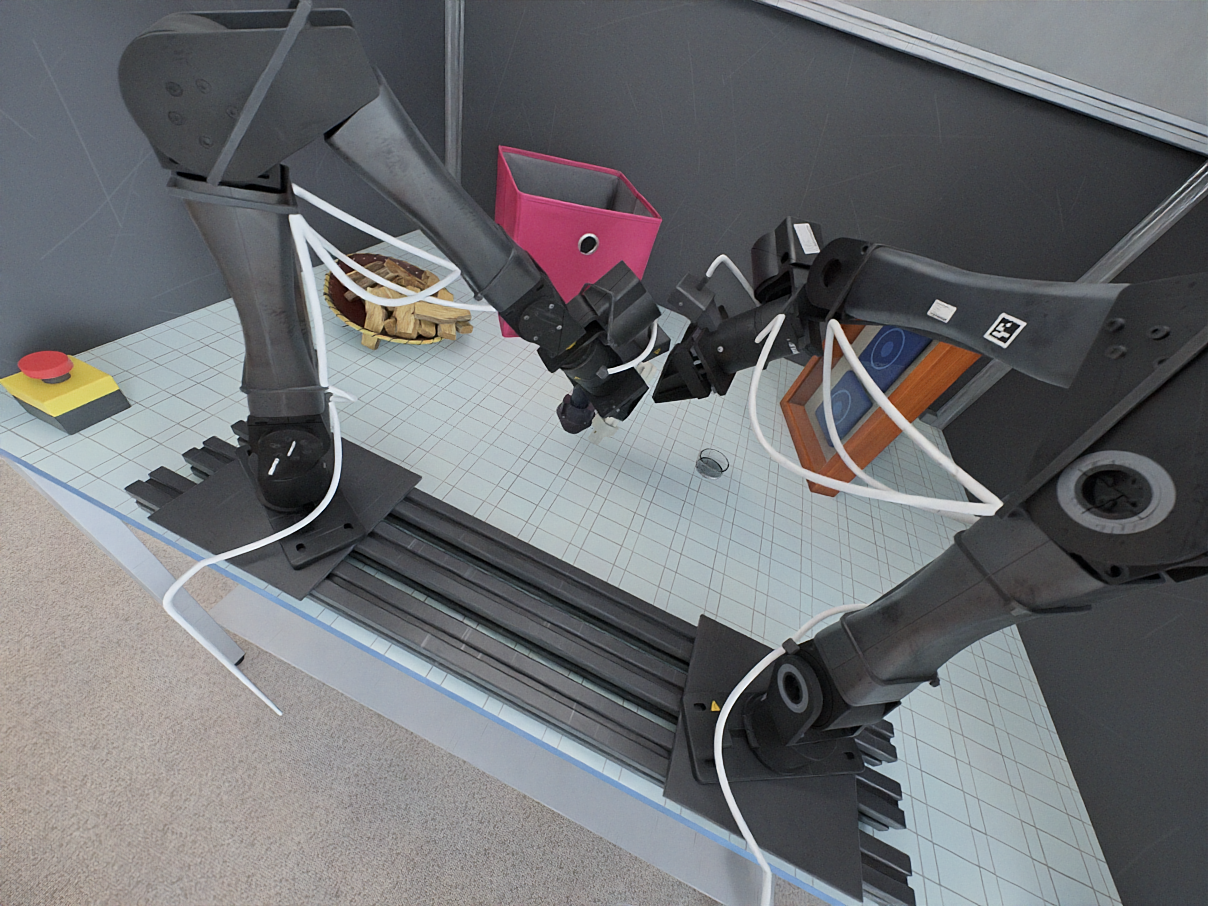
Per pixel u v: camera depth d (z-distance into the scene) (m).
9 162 0.489
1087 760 0.543
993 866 0.458
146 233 0.629
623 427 0.801
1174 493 0.175
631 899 1.037
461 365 0.808
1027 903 0.442
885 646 0.303
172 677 1.110
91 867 0.876
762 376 1.063
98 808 0.931
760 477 0.799
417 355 0.797
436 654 0.430
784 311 0.421
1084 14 1.022
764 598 0.618
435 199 0.311
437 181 0.304
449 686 0.448
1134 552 0.185
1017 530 0.234
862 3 1.131
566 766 0.995
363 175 0.287
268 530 0.466
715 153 0.941
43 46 0.477
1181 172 0.729
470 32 0.966
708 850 0.954
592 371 0.503
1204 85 1.022
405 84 0.923
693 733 0.423
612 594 0.520
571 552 0.592
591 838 1.096
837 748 0.446
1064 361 0.218
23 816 0.899
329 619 0.463
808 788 0.423
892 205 0.889
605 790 0.982
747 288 0.506
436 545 0.548
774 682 0.391
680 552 0.638
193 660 1.144
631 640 0.517
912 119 0.804
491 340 0.886
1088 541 0.199
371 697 0.993
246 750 1.050
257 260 0.295
